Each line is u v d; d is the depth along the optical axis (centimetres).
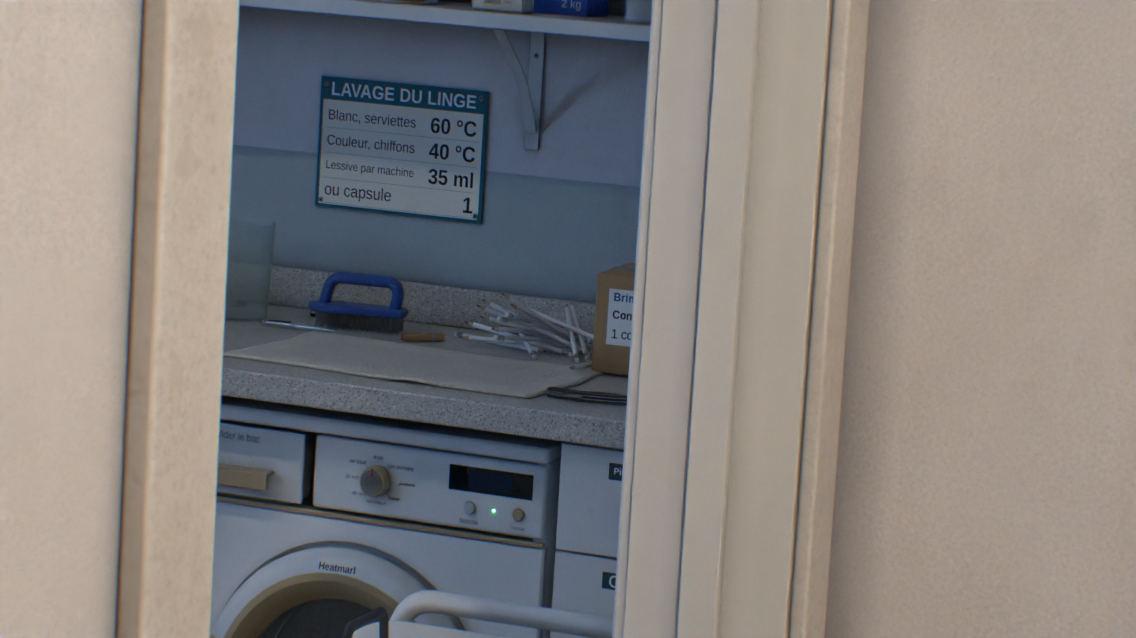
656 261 211.7
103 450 111.1
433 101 495.5
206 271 114.9
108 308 110.4
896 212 215.8
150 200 111.1
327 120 502.2
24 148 103.5
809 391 209.4
